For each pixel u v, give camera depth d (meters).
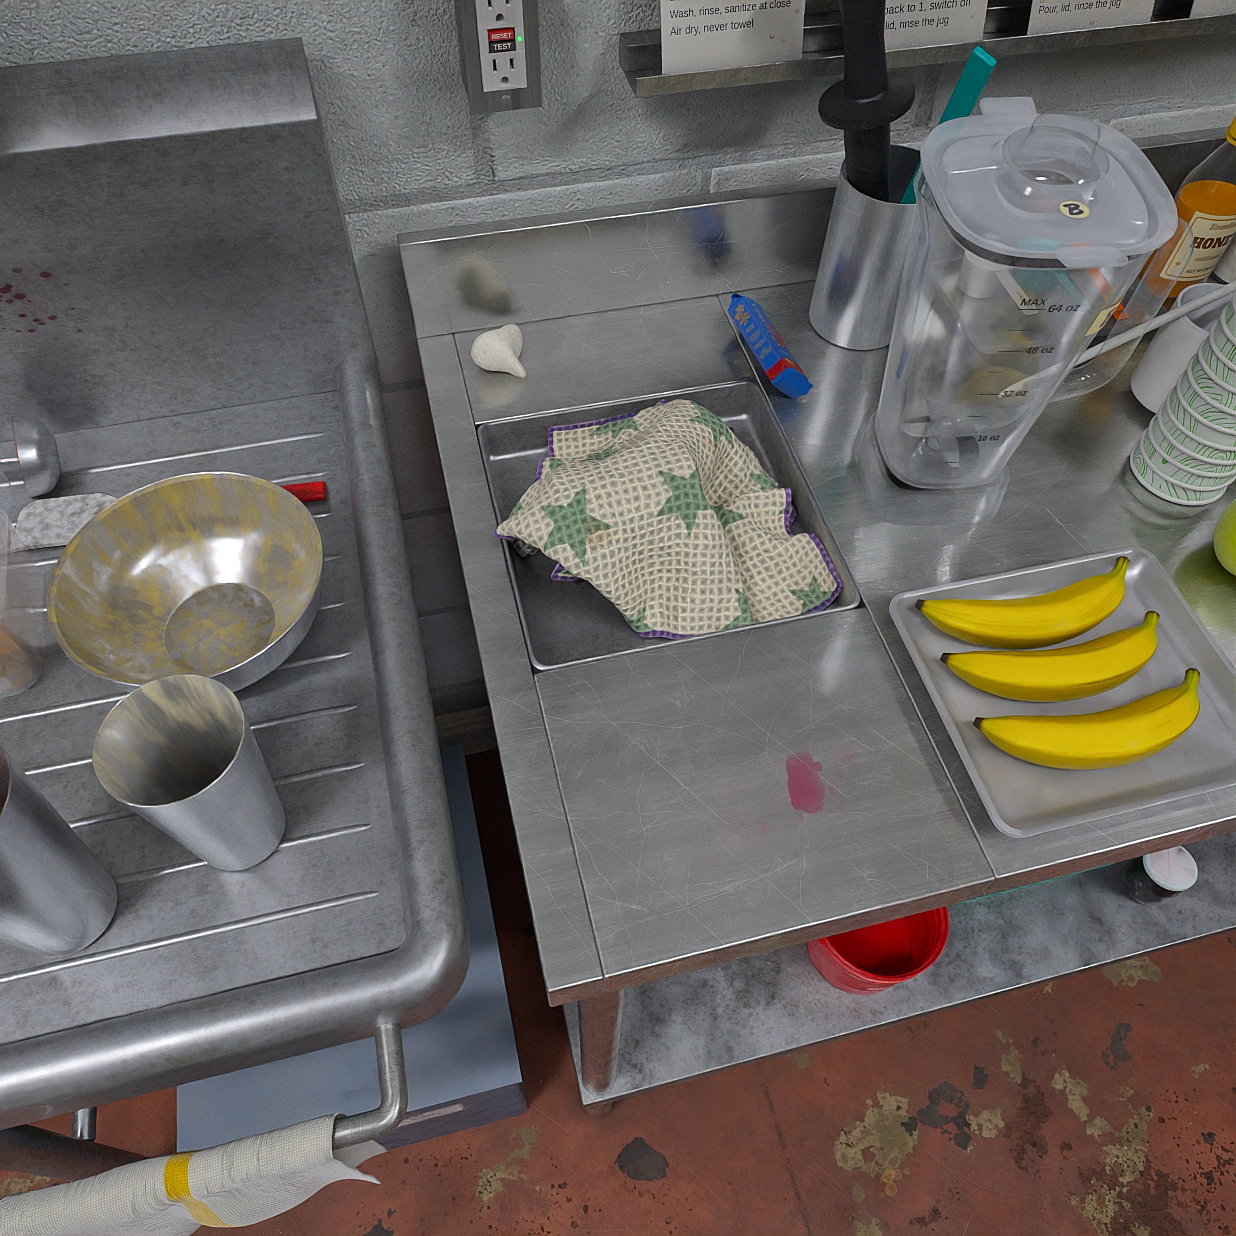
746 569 0.790
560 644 0.763
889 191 0.806
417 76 0.752
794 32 0.752
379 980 0.570
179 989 0.600
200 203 0.728
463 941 0.597
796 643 0.720
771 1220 1.278
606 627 0.773
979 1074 1.383
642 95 0.748
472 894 1.206
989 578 0.732
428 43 0.734
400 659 0.695
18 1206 0.531
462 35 0.690
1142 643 0.687
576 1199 1.288
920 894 0.614
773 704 0.690
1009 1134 1.340
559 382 0.874
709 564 0.739
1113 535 0.784
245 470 0.843
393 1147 1.302
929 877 0.621
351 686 0.723
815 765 0.664
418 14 0.716
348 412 0.838
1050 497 0.806
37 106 0.667
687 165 0.871
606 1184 1.298
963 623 0.699
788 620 0.731
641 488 0.714
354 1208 1.278
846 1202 1.291
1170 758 0.670
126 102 0.676
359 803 0.671
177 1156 0.548
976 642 0.708
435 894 0.599
